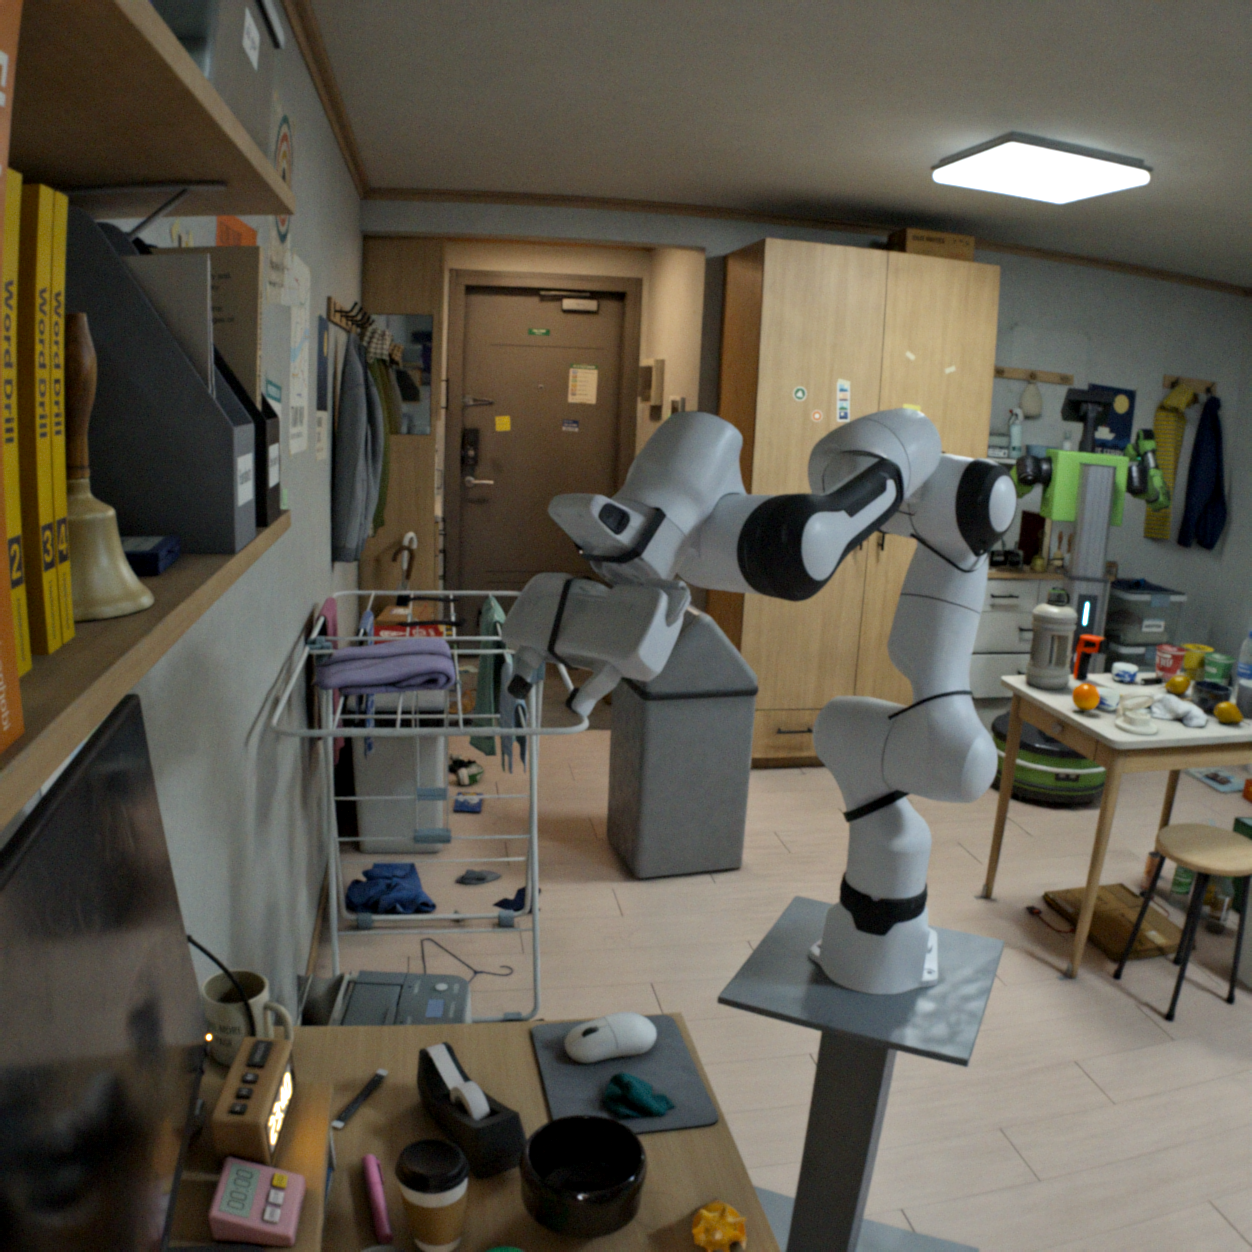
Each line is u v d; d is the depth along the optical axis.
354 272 3.883
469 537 5.682
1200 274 4.565
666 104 2.661
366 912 2.909
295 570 2.478
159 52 0.421
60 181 0.688
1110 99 2.194
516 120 2.879
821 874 3.317
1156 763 2.554
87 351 0.494
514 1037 1.211
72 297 0.648
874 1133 1.432
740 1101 2.172
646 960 2.759
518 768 4.150
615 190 3.937
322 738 2.744
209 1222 0.708
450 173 3.659
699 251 4.362
